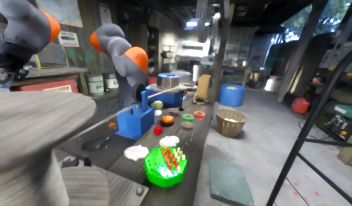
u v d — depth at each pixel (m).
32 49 0.591
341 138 2.277
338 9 8.430
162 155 0.496
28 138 0.164
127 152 0.539
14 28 0.555
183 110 0.962
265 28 5.904
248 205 1.134
